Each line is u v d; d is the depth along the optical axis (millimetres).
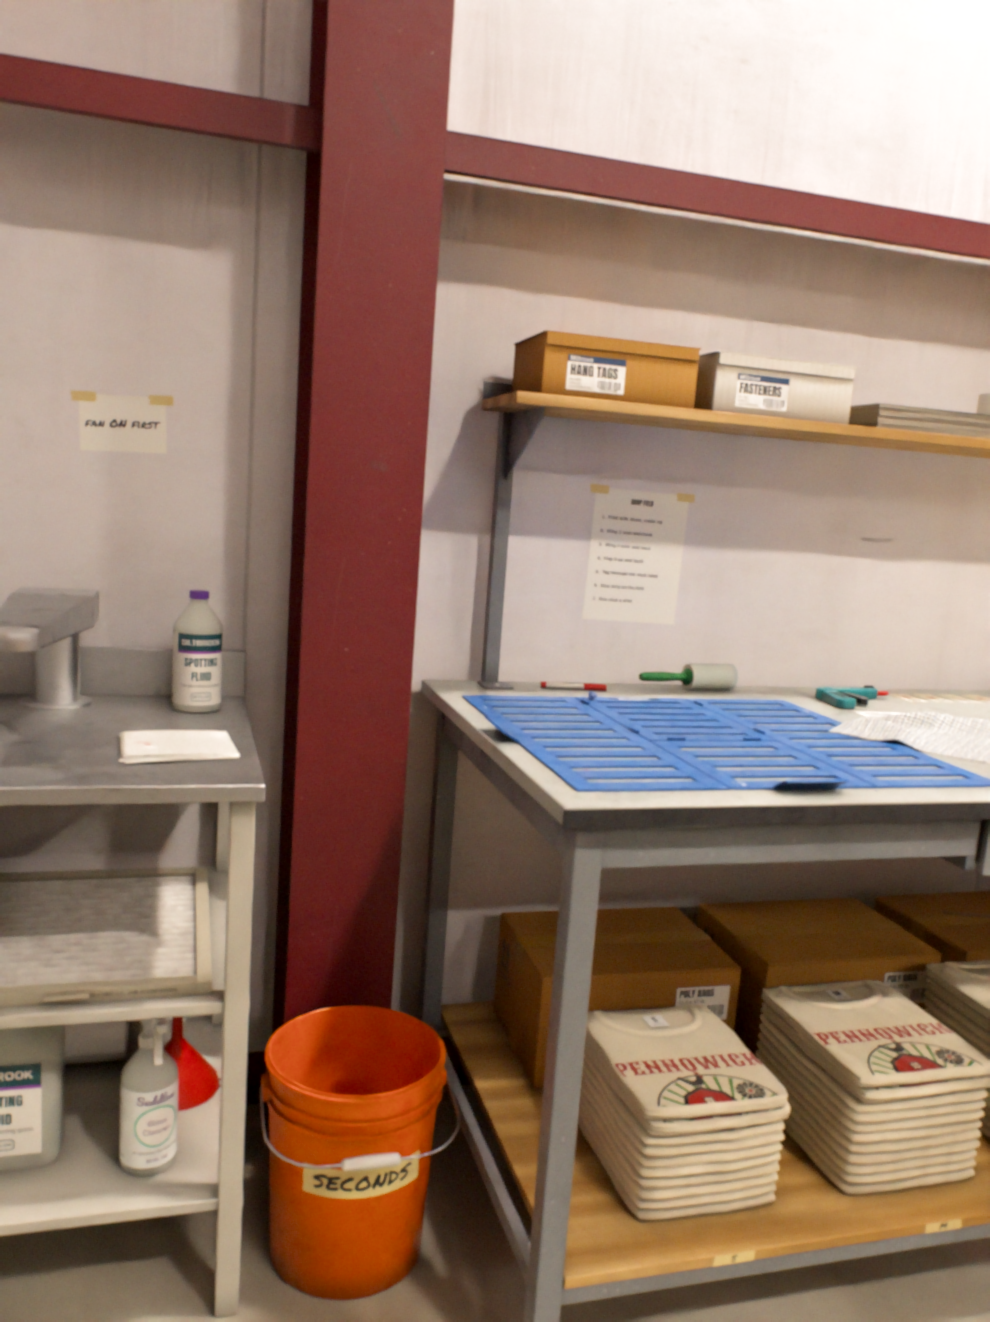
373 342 1733
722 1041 1767
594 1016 1821
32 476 1881
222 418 1953
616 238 2098
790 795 1436
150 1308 1614
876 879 2555
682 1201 1598
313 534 1767
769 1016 1908
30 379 1853
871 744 1784
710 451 2235
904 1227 1625
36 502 1891
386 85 1661
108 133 1819
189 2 1817
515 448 1998
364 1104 1586
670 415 1888
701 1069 1675
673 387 1896
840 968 2069
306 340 1950
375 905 1930
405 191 1700
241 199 1896
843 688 2231
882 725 1866
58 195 1814
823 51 2148
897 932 2224
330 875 1895
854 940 2165
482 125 1988
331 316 1707
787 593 2347
